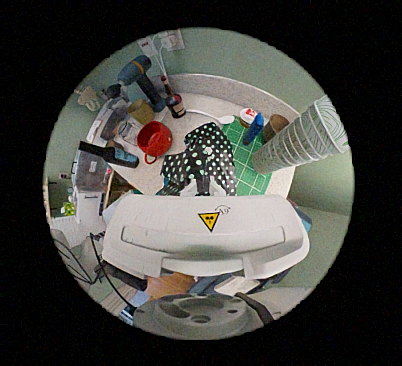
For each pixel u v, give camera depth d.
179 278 1.166
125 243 0.050
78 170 0.379
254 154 0.251
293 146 0.092
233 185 0.261
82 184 0.447
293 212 0.059
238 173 0.262
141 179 0.314
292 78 0.069
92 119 0.438
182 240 0.059
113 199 1.124
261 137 0.252
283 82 0.097
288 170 0.237
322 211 0.455
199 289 0.513
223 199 0.083
